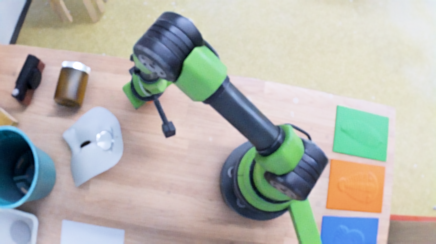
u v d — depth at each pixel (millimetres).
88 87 792
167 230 735
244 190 631
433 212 1713
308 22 1901
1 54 791
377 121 831
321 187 784
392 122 837
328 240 754
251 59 1816
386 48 1917
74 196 733
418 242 751
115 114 783
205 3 1872
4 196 629
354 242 756
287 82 1805
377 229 768
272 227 755
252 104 437
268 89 826
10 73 782
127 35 1792
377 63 1886
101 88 794
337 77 1839
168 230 736
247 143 745
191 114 797
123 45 1777
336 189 783
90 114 754
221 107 420
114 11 1819
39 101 774
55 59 800
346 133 816
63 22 1747
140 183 753
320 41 1880
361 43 1905
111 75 803
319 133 813
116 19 1808
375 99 1832
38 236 703
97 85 794
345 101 838
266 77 1801
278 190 527
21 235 691
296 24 1890
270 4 1906
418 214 1703
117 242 718
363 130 820
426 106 1858
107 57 812
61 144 756
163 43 365
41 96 777
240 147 742
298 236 619
